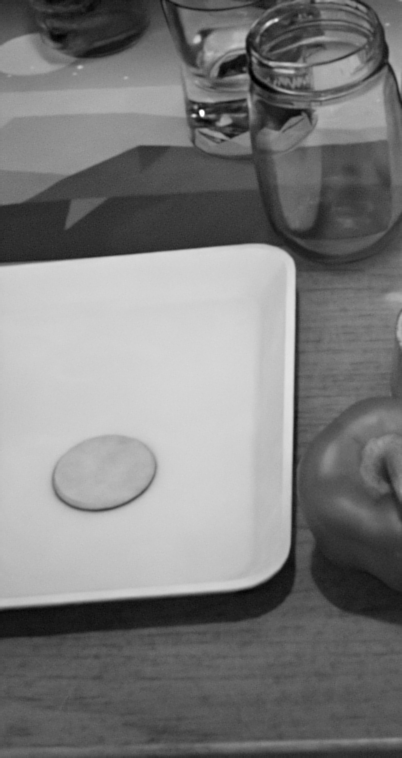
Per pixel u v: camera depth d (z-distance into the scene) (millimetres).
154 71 1300
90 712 907
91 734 897
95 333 1102
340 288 1112
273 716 892
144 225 1176
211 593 941
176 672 918
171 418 1042
